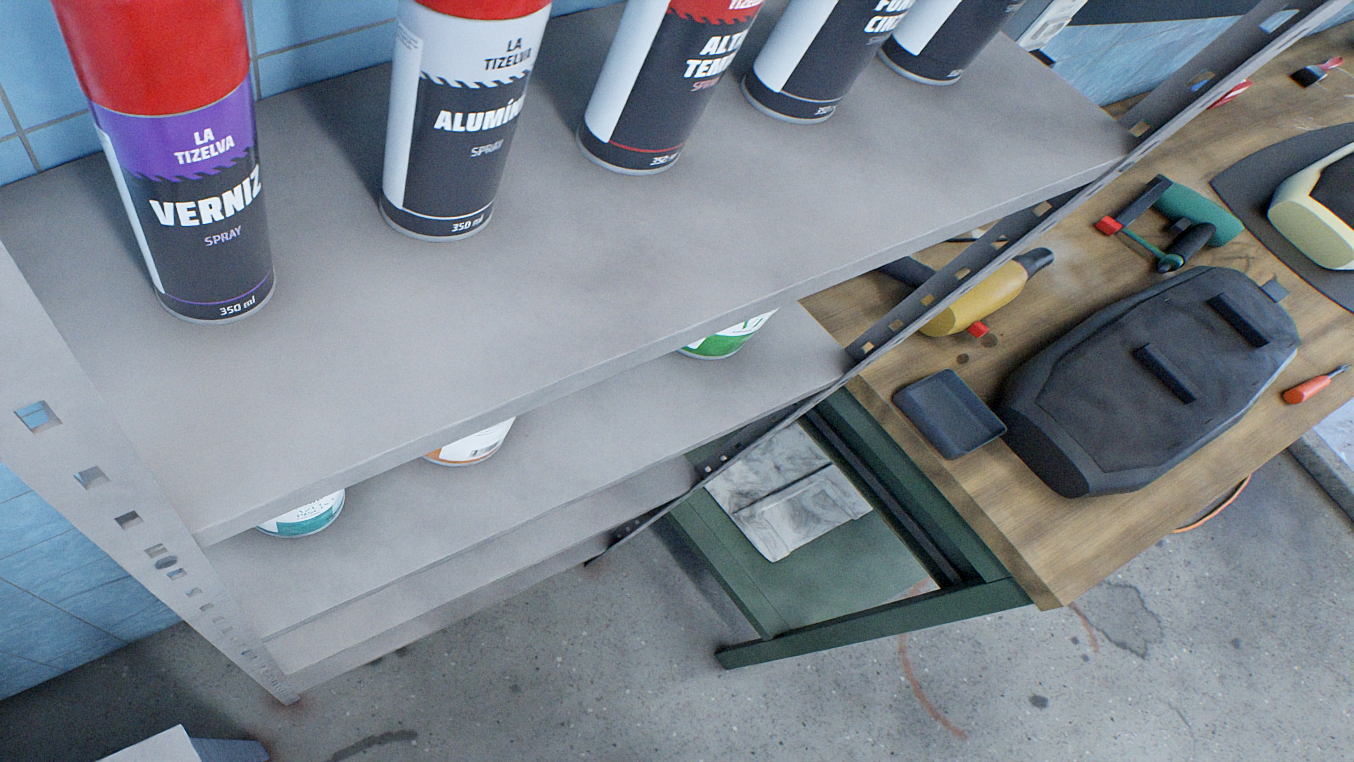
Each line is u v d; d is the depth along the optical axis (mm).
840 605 1446
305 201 427
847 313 949
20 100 389
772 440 1564
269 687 1116
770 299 415
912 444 900
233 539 746
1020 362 928
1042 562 832
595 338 396
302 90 460
